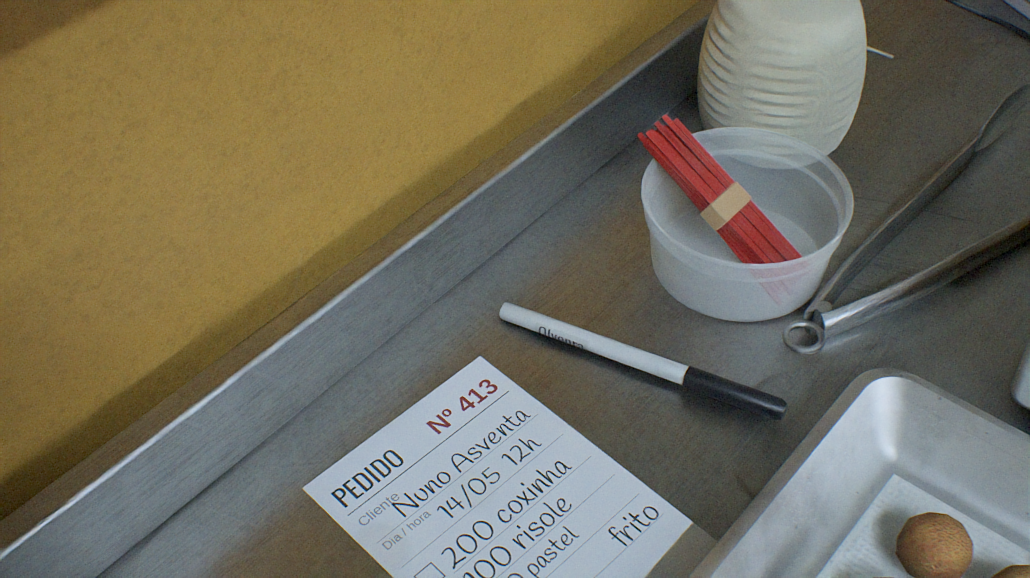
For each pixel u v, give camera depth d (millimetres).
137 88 423
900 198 628
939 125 673
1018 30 735
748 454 510
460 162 604
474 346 559
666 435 519
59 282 435
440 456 513
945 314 567
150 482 472
